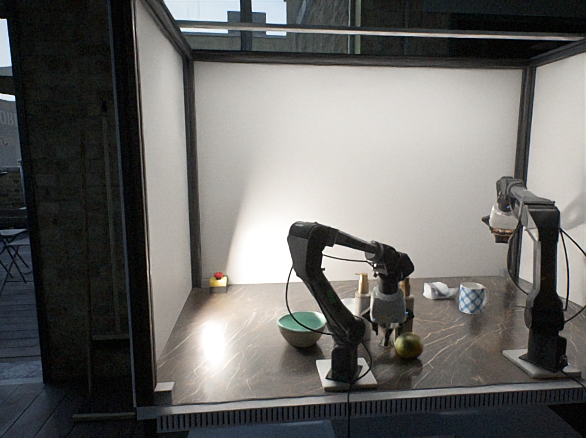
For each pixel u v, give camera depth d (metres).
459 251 1.978
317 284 0.968
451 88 1.857
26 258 5.272
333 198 1.870
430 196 1.921
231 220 1.831
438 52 2.425
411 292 1.766
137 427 2.009
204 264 1.846
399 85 1.828
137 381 0.955
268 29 1.414
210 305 1.612
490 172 1.937
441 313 1.533
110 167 2.287
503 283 1.894
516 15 2.440
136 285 0.924
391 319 1.205
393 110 1.842
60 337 2.387
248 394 1.013
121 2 0.843
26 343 2.900
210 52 1.681
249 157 1.800
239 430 1.634
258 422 0.972
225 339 1.315
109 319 2.408
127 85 0.867
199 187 1.794
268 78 1.760
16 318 3.343
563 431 1.637
